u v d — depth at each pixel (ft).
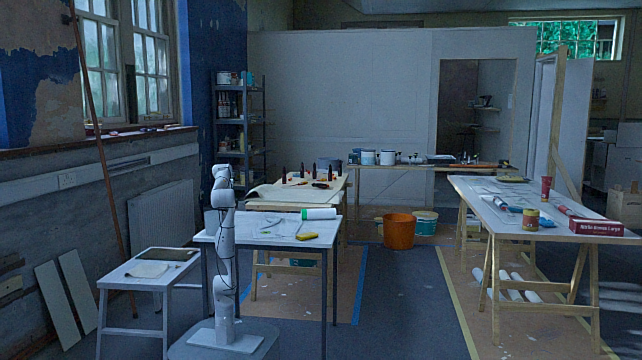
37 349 8.479
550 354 8.632
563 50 16.596
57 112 8.948
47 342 8.730
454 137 30.245
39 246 8.581
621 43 27.921
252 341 7.152
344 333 9.391
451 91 29.775
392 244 14.756
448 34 19.403
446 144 30.399
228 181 7.354
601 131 27.262
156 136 12.722
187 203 14.144
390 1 25.892
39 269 8.537
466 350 8.765
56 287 8.821
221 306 6.948
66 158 9.238
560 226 8.468
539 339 9.177
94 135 10.361
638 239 7.715
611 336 9.313
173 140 13.856
